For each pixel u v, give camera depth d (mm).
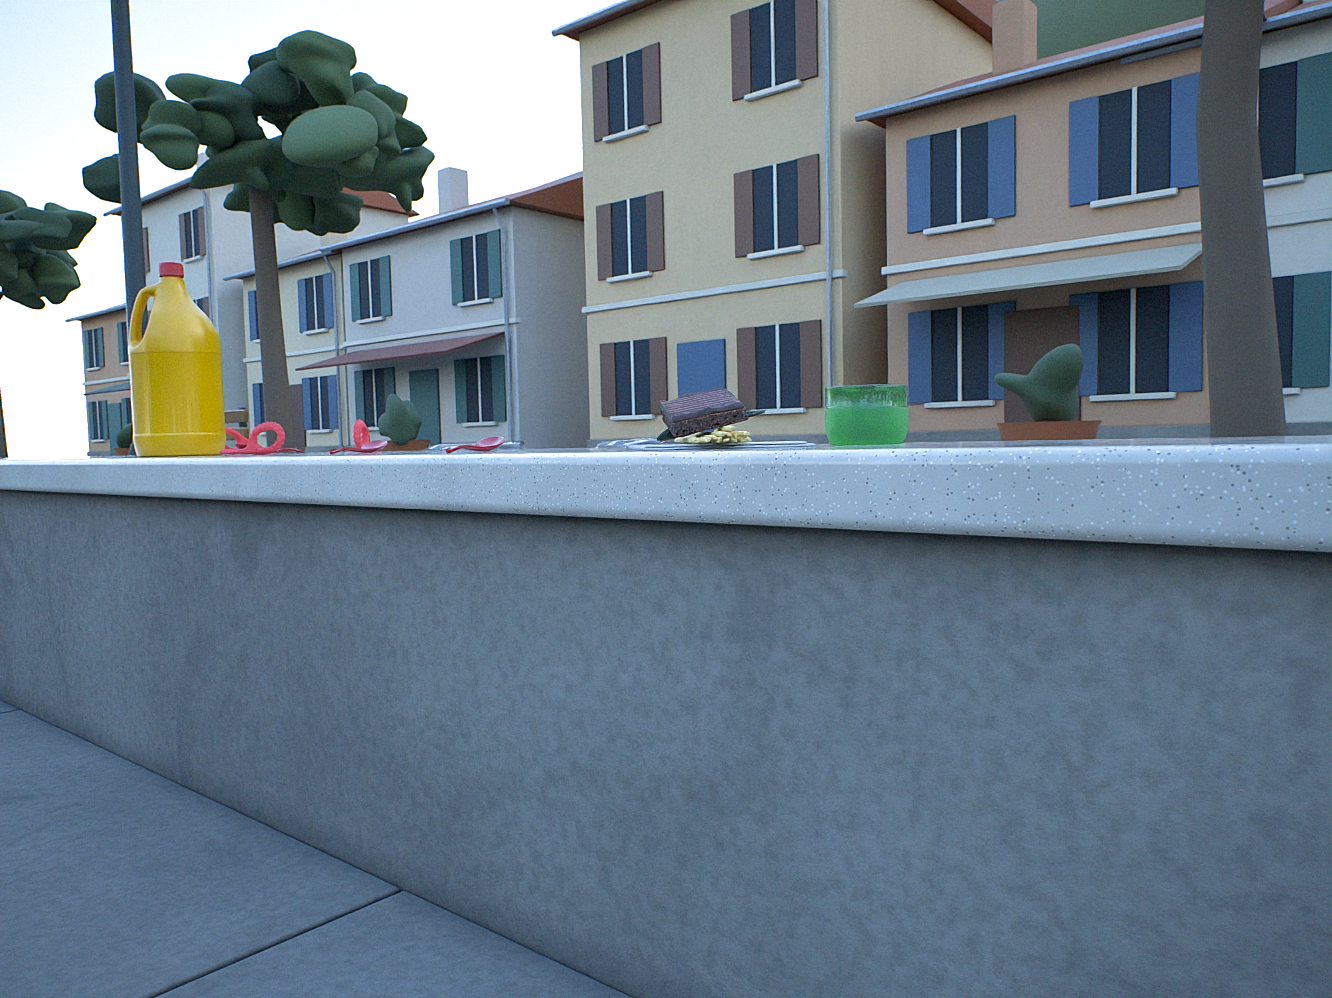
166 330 1709
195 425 1736
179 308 1737
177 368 1716
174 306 1735
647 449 937
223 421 1802
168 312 1723
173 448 1722
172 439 1718
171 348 1710
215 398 1772
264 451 1611
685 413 951
